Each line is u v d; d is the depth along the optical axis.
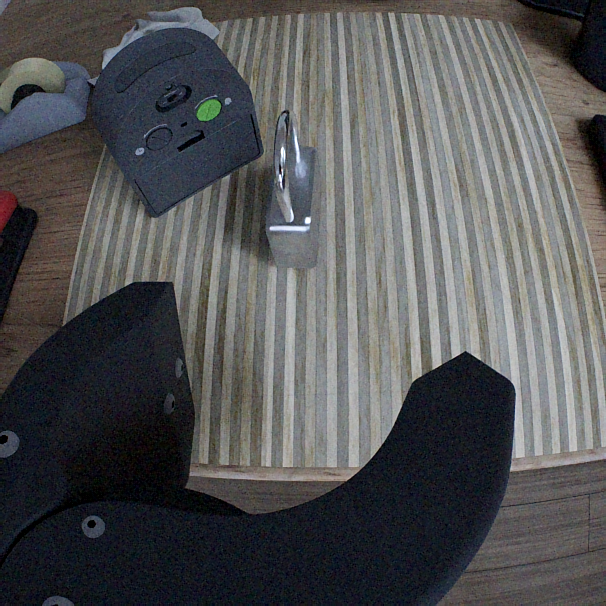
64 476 0.069
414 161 0.327
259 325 0.293
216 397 0.280
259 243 0.312
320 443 0.267
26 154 0.367
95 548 0.060
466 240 0.303
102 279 0.313
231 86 0.258
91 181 0.346
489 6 0.395
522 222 0.305
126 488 0.083
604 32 0.295
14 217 0.312
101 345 0.099
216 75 0.244
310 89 0.358
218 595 0.057
